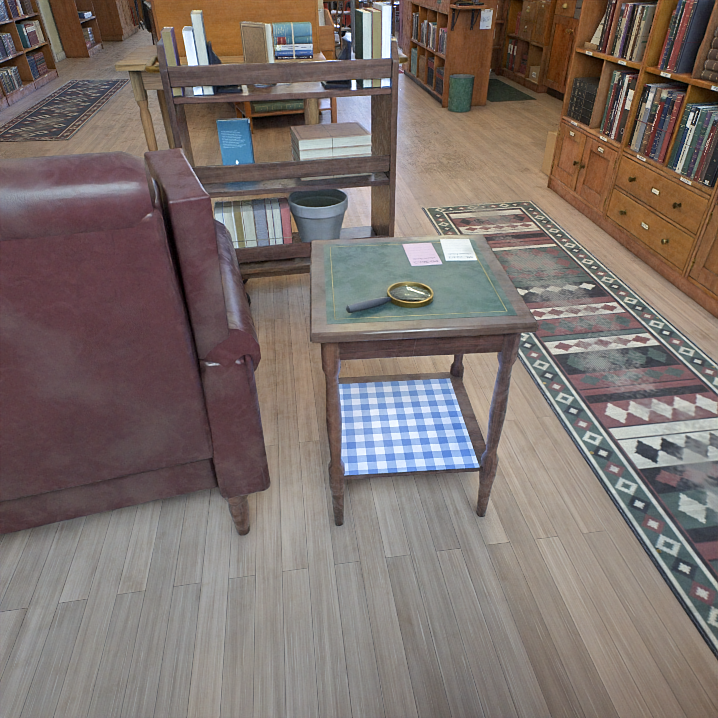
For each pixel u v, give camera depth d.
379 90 1.972
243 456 1.274
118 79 6.956
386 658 1.211
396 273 1.317
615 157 2.888
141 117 3.180
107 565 1.406
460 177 3.837
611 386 1.952
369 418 1.552
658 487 1.583
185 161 0.992
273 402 1.909
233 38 3.193
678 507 1.526
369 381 1.690
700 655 1.216
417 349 1.184
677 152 2.465
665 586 1.344
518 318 1.147
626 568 1.383
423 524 1.491
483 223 3.160
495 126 4.950
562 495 1.568
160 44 1.824
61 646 1.246
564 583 1.350
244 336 1.132
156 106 5.745
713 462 1.659
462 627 1.264
